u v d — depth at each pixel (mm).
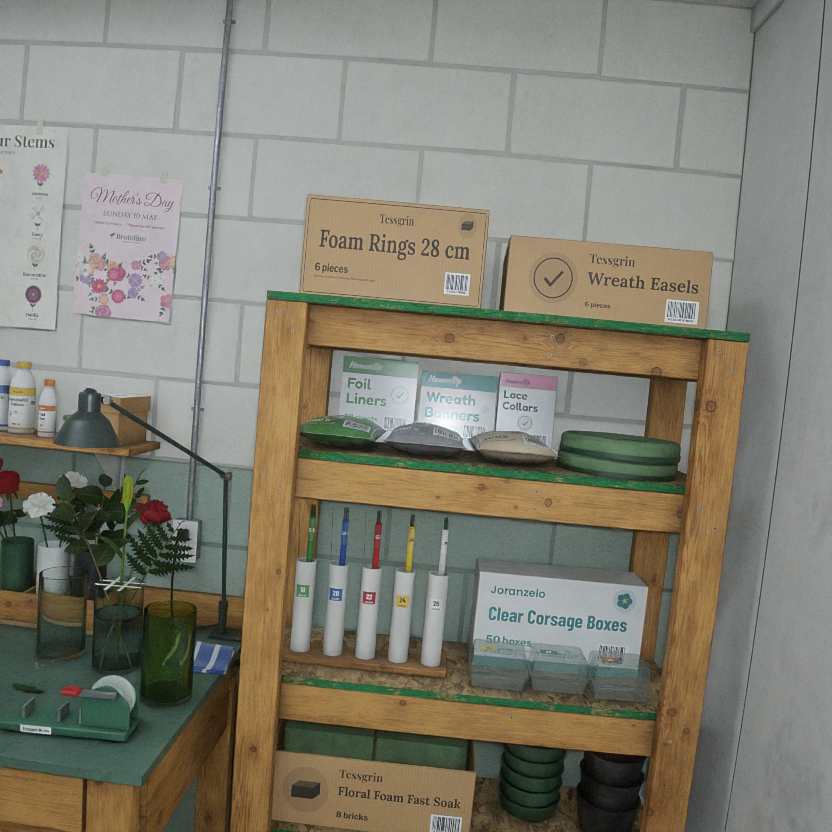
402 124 1873
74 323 1945
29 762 1235
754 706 1499
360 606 1696
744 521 1650
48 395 1819
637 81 1841
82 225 1919
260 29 1874
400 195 1886
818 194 1428
